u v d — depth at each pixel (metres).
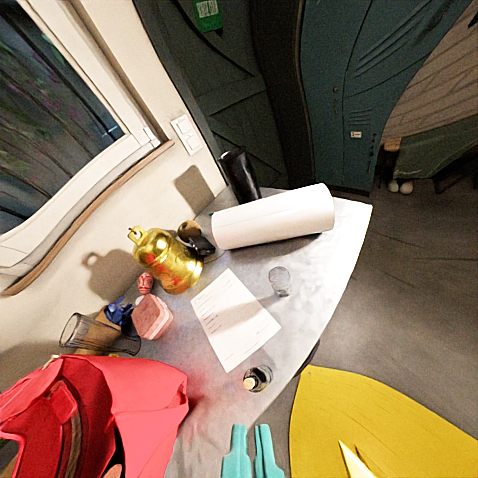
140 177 0.495
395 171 0.978
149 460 0.111
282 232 0.339
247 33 0.732
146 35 0.331
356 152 1.002
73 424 0.143
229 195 0.683
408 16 0.559
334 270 0.296
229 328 0.319
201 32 0.570
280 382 0.214
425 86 0.821
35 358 0.402
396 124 0.948
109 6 0.292
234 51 0.724
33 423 0.166
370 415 0.501
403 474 0.451
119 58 0.313
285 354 0.243
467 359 0.517
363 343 0.663
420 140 0.826
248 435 0.609
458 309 0.582
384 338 0.620
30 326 0.368
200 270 0.451
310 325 0.256
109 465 0.161
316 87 0.825
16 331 0.354
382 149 1.121
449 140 0.764
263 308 0.317
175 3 0.504
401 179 1.144
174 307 0.421
